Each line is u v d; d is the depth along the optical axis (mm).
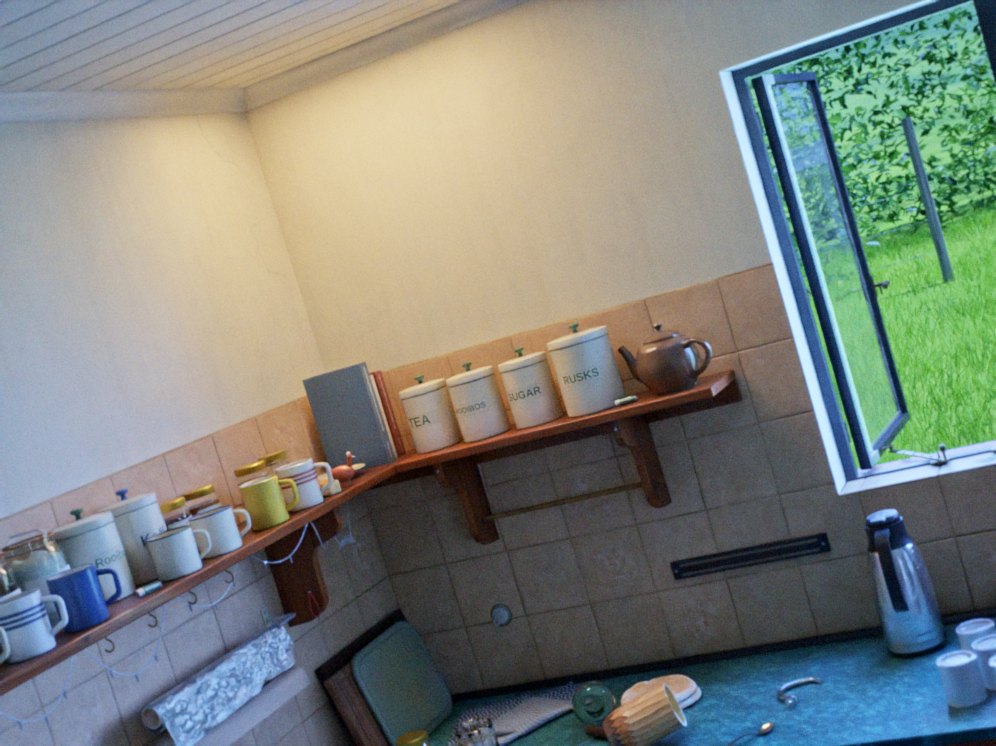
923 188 10953
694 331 3174
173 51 2803
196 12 2538
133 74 2902
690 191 3120
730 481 3209
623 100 3139
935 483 3032
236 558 2710
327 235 3494
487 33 3232
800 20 2959
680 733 2910
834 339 3206
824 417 3171
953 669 2602
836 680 2938
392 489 3558
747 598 3247
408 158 3368
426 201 3372
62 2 2204
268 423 3301
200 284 3197
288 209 3523
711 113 3069
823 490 3130
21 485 2583
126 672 2706
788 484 3158
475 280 3362
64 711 2545
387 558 3603
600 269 3235
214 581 2998
